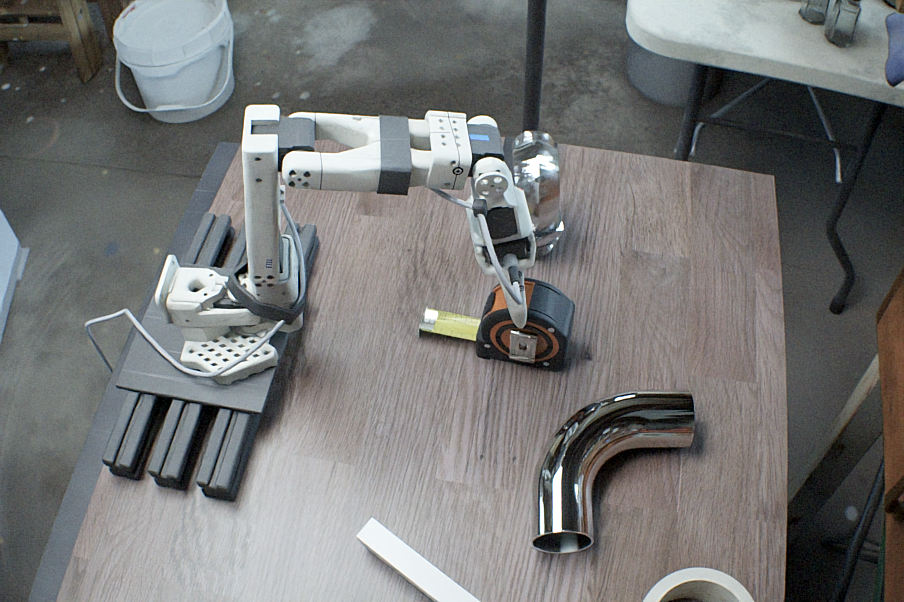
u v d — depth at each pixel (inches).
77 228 79.11
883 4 50.86
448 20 95.94
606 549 27.93
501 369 32.01
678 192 36.95
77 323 72.64
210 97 86.06
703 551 27.74
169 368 30.55
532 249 27.22
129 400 30.06
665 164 37.93
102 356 33.82
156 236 78.15
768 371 31.70
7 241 73.36
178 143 85.32
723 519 28.37
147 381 30.24
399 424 30.79
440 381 31.77
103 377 69.41
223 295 29.21
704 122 59.01
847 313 71.82
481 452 30.10
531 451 30.09
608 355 32.27
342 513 28.86
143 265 76.20
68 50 96.29
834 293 73.08
